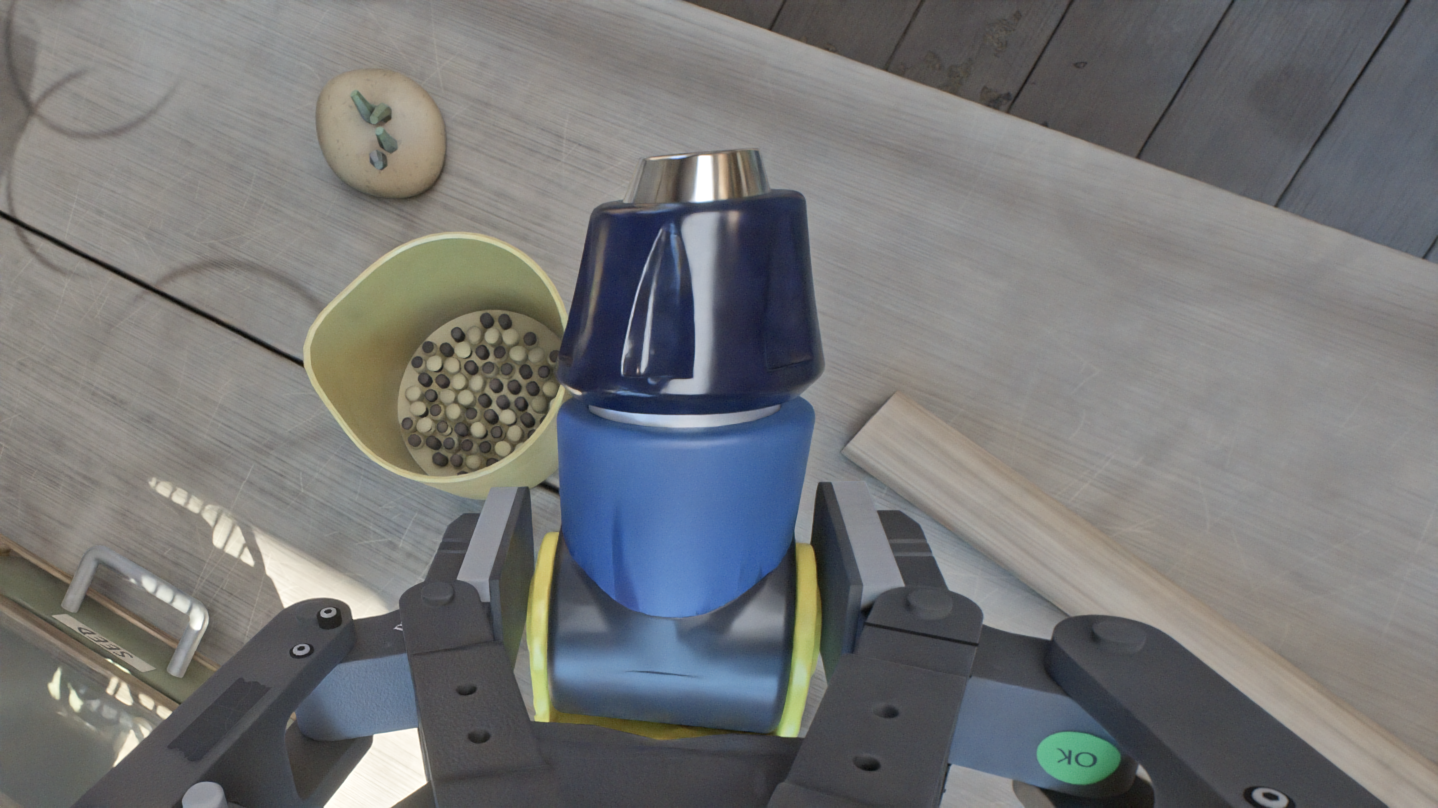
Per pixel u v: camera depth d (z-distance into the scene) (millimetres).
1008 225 357
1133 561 325
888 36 1108
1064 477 355
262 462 448
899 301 369
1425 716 328
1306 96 998
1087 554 326
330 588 441
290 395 442
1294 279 333
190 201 453
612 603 152
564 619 156
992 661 118
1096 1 1048
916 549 142
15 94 478
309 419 440
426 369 416
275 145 440
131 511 469
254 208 444
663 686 154
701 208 127
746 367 130
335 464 437
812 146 375
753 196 129
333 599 146
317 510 441
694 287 129
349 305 337
